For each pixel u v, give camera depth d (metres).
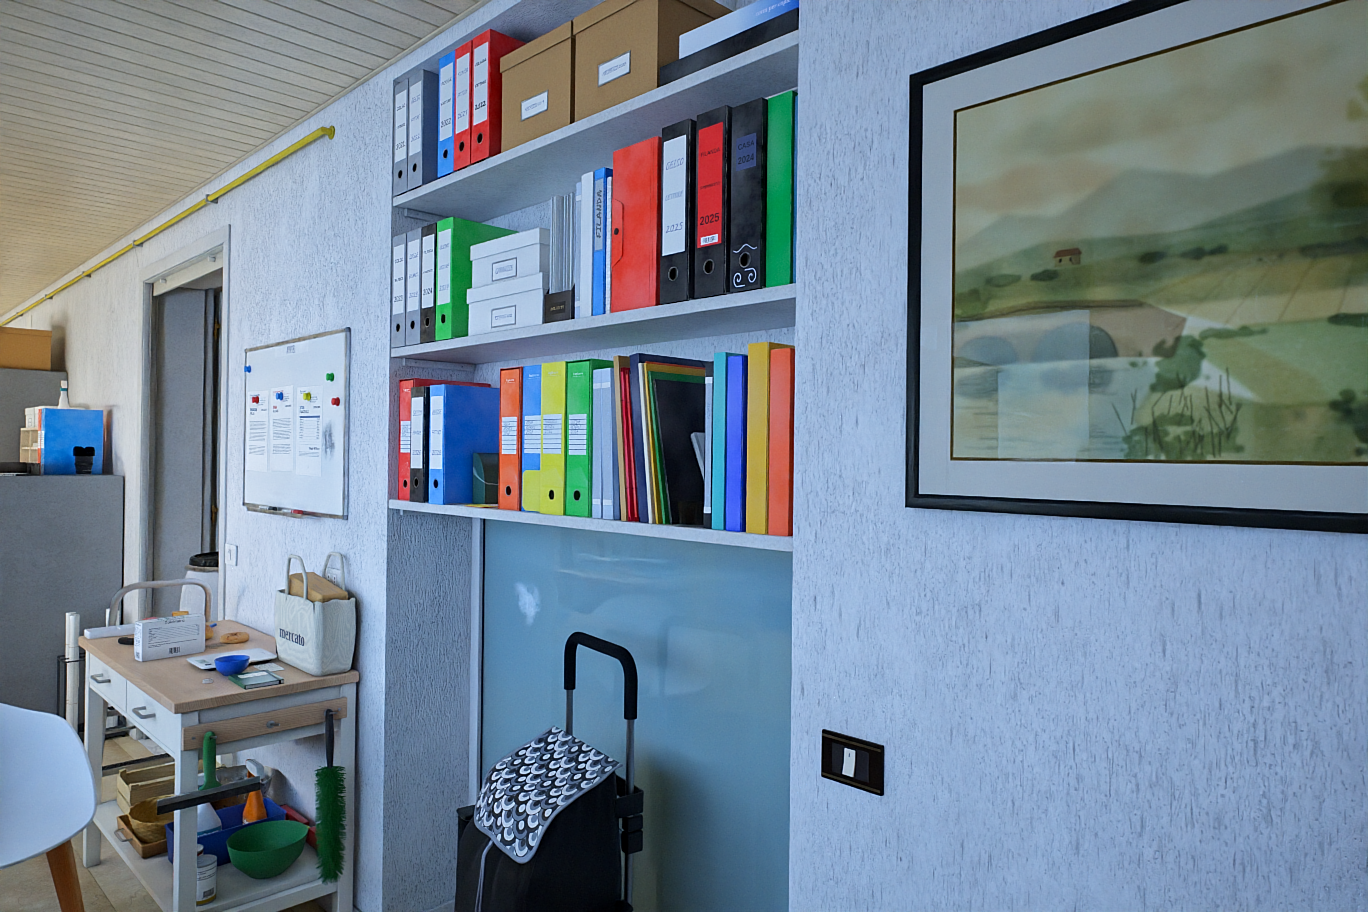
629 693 1.929
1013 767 1.235
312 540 2.944
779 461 1.558
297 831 2.721
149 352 4.450
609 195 1.898
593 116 1.923
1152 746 1.109
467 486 2.389
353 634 2.652
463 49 2.293
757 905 1.950
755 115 1.583
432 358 2.596
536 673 2.545
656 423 1.798
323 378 2.870
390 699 2.581
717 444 1.667
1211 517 1.041
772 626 1.930
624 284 1.865
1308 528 0.974
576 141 2.021
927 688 1.332
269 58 2.559
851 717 1.426
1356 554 0.966
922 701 1.336
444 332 2.344
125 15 2.315
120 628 3.187
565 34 2.011
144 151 3.376
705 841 2.064
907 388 1.330
